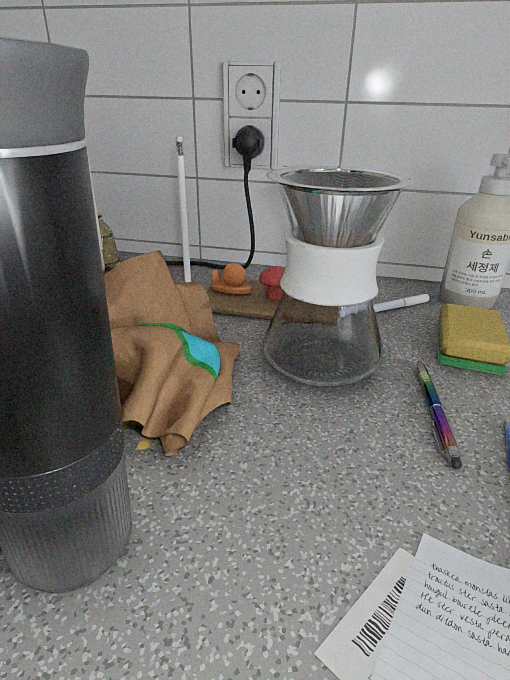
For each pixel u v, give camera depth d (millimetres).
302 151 585
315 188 304
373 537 261
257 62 541
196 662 202
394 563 246
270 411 362
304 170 386
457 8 482
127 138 629
